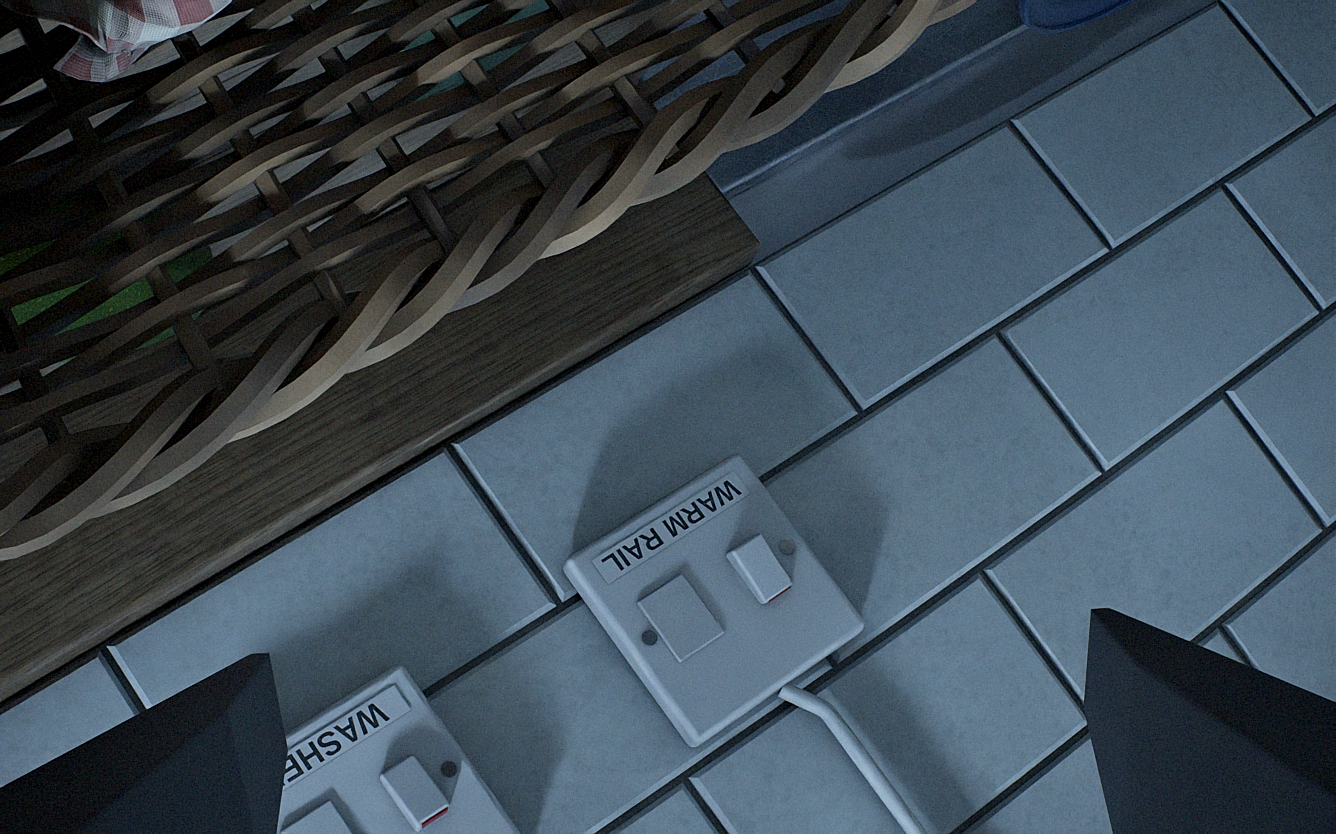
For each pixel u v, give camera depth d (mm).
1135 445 843
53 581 693
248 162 472
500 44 501
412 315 474
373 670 722
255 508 724
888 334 834
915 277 848
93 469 437
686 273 807
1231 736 126
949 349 838
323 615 726
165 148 621
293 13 489
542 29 509
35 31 468
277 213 474
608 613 741
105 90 467
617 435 785
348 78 484
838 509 795
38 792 124
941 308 845
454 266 475
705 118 507
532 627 748
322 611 727
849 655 774
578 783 725
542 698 735
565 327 784
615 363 797
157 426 445
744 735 751
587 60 510
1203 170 913
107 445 448
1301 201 921
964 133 898
